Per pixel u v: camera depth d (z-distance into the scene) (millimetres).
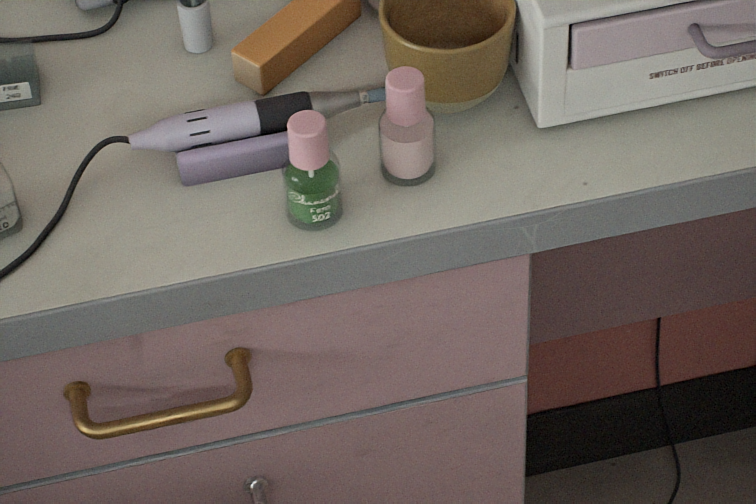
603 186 1091
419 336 1150
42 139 1135
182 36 1194
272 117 1097
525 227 1084
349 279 1081
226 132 1095
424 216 1080
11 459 1142
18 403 1108
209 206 1092
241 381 1105
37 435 1132
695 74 1116
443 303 1133
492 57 1095
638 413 1972
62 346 1064
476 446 1243
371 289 1109
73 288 1053
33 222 1089
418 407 1199
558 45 1073
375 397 1182
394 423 1205
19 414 1115
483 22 1146
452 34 1160
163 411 1092
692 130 1119
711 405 1992
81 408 1096
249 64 1141
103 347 1091
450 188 1095
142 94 1159
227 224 1082
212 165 1096
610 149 1111
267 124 1098
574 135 1120
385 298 1118
